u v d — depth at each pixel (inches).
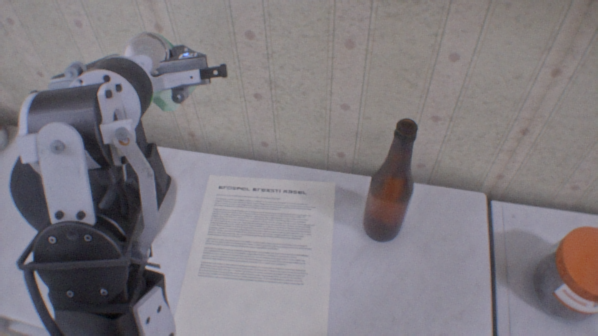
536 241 25.77
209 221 26.45
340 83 23.26
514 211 27.14
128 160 10.16
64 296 10.77
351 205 26.89
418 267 24.26
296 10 20.15
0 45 25.78
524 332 22.44
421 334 21.97
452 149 25.56
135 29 22.89
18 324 40.74
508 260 25.10
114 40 23.80
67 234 10.13
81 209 10.07
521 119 22.56
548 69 19.69
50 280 10.56
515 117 22.54
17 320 22.85
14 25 24.15
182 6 21.14
